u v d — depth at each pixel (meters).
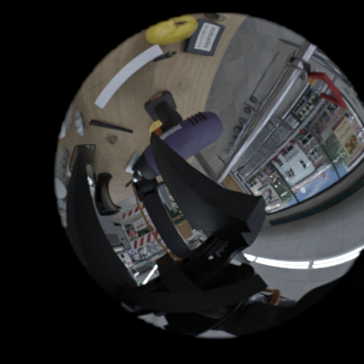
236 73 0.764
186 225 3.100
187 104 0.237
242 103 1.344
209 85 0.214
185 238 2.844
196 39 0.055
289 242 1.775
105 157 0.160
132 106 0.135
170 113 0.135
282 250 1.708
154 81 0.121
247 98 1.283
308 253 0.964
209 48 0.089
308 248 1.079
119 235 1.433
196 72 0.157
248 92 1.162
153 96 0.153
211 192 0.050
